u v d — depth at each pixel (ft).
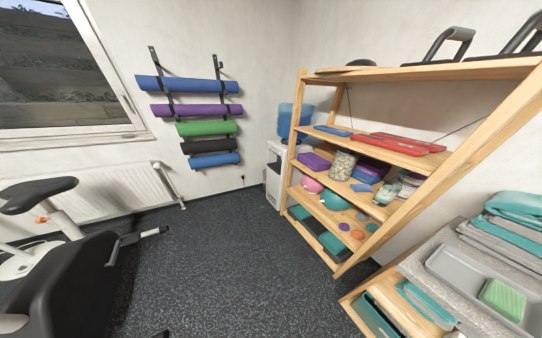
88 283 2.483
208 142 4.379
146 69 3.208
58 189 2.473
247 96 4.437
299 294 3.376
